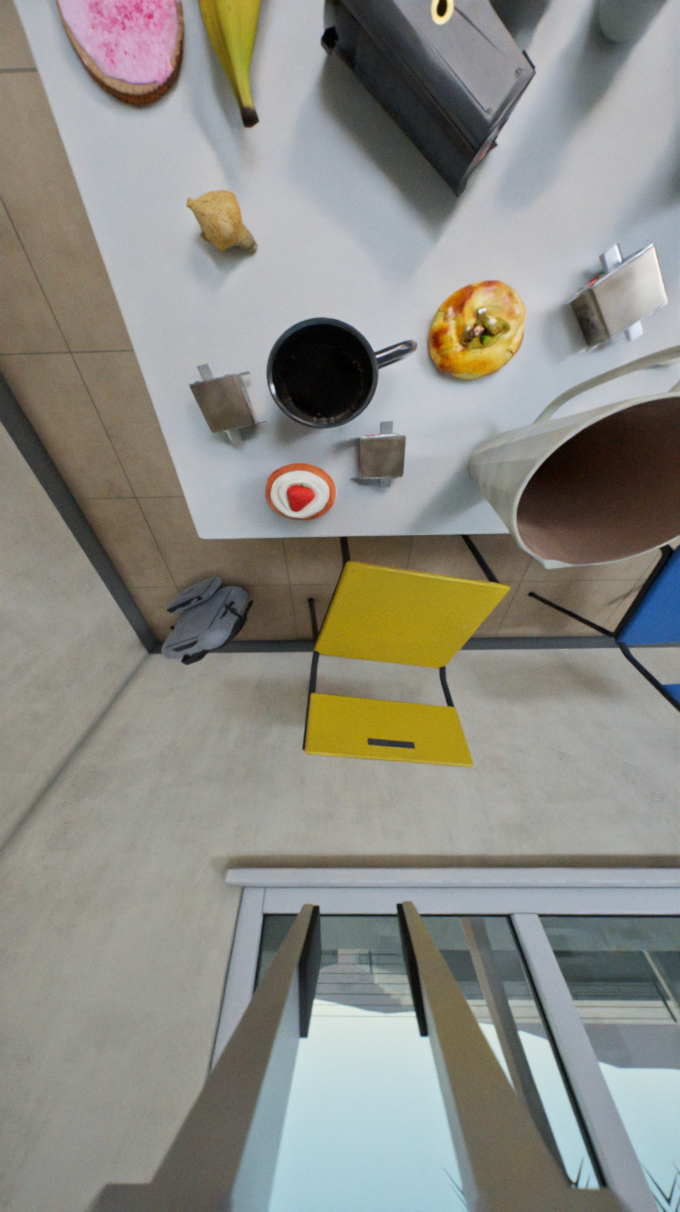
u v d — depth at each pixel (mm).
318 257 269
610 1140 503
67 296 772
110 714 1223
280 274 276
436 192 246
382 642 969
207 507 419
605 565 1291
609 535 276
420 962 80
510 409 343
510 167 238
